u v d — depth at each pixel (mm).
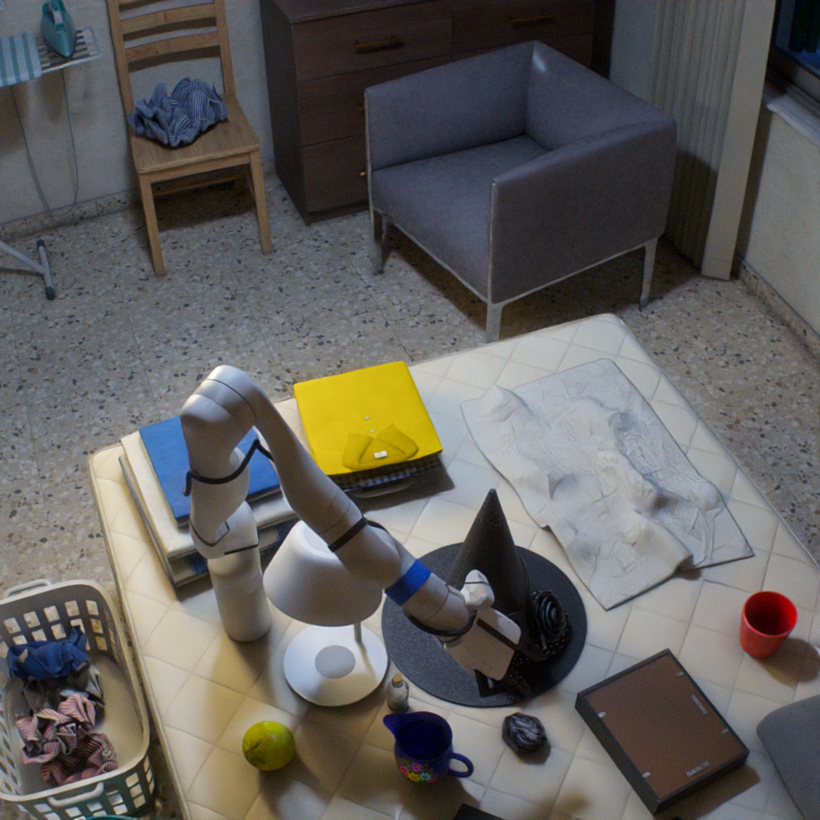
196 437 1455
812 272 3343
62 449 3201
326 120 3707
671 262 3814
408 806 1773
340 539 1534
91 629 2608
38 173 3897
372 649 1987
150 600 2093
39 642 2554
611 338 2630
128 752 2466
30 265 3768
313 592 1702
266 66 3930
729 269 3674
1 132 3723
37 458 3176
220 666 1982
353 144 3814
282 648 2011
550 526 2170
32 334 3598
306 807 1773
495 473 2320
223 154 3549
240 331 3577
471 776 1812
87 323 3631
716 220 3558
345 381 2378
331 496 1525
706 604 2058
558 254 3184
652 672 1896
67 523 2991
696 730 1805
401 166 3447
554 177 2975
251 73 3959
